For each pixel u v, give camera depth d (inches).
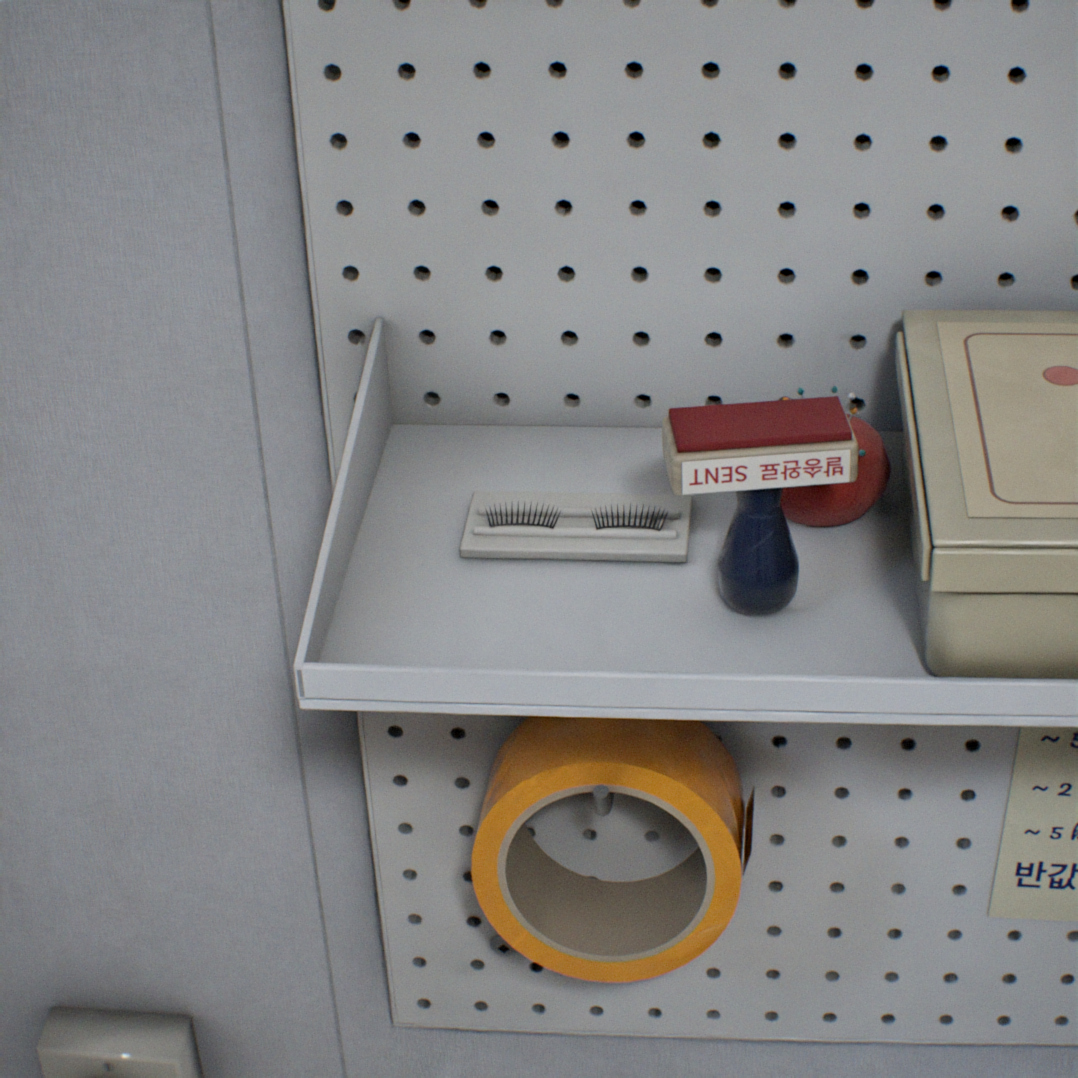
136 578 34.71
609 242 29.90
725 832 32.28
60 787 37.24
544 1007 37.87
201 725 36.16
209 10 29.48
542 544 28.60
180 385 32.73
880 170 28.91
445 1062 39.82
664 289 30.20
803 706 25.66
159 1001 39.78
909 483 28.51
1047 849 34.70
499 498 29.58
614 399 31.20
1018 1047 38.23
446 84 28.91
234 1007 39.64
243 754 36.39
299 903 38.06
